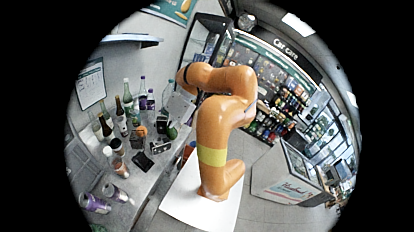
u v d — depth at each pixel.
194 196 0.443
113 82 0.372
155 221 0.777
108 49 0.193
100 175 0.260
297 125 2.422
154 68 0.665
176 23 0.450
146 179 0.389
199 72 0.232
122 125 0.402
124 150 0.421
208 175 0.212
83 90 0.177
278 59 1.522
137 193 0.327
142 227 0.577
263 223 1.130
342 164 0.889
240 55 1.802
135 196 0.314
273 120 2.353
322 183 1.035
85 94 0.201
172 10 0.297
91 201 0.118
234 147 2.104
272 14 0.632
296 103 1.892
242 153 2.069
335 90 1.175
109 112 0.434
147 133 0.559
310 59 1.148
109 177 0.296
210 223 0.372
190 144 1.521
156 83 0.818
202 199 0.446
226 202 0.473
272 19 0.786
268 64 1.726
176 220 0.882
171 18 0.365
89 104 0.254
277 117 2.186
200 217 0.379
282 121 2.180
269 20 0.871
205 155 0.193
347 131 1.337
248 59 1.812
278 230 1.059
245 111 0.197
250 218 1.157
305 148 2.478
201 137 0.187
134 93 0.619
